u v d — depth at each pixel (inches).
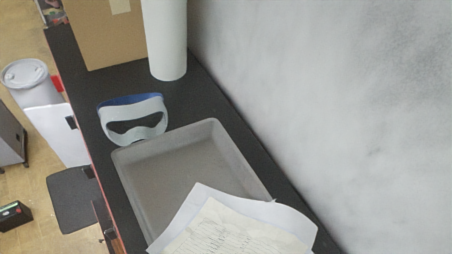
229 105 21.50
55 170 100.83
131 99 21.32
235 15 18.17
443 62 8.93
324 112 14.38
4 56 130.56
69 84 22.70
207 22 21.91
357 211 14.96
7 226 87.89
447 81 9.03
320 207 17.81
